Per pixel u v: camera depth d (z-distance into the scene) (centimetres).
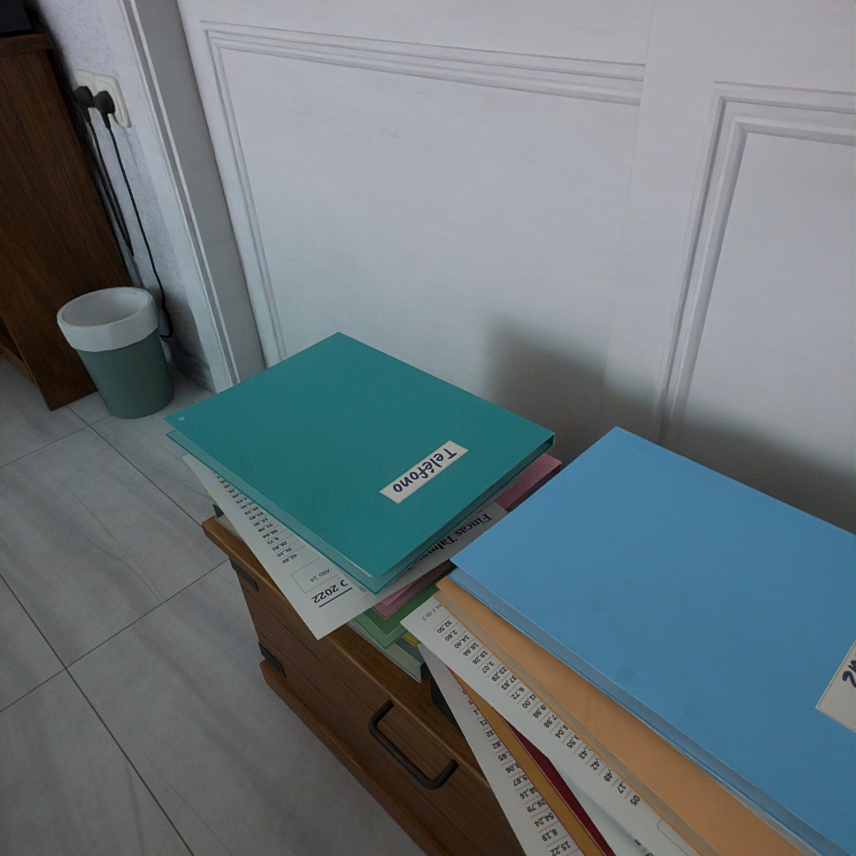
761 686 44.9
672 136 61.8
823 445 65.7
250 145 116.9
